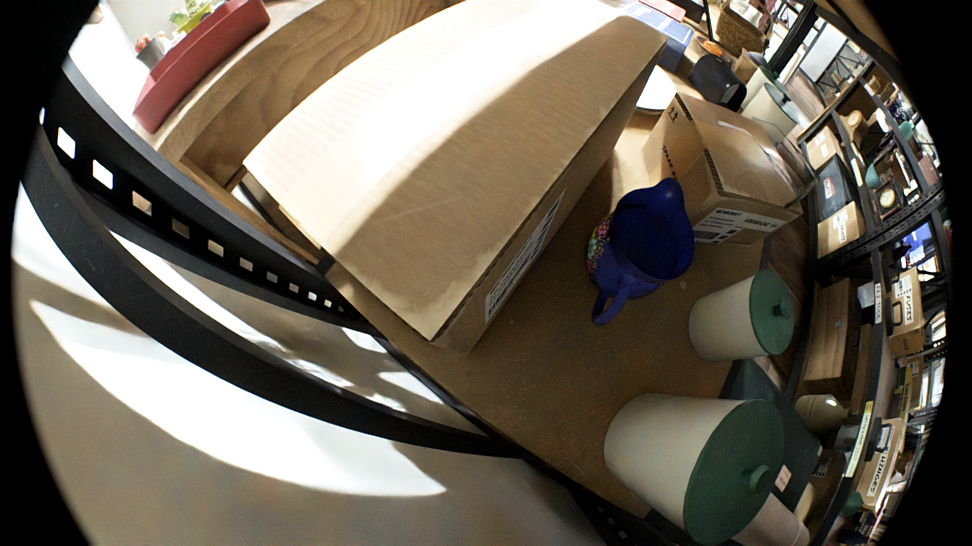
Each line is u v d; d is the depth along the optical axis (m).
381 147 0.148
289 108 0.327
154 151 0.096
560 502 0.524
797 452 0.384
